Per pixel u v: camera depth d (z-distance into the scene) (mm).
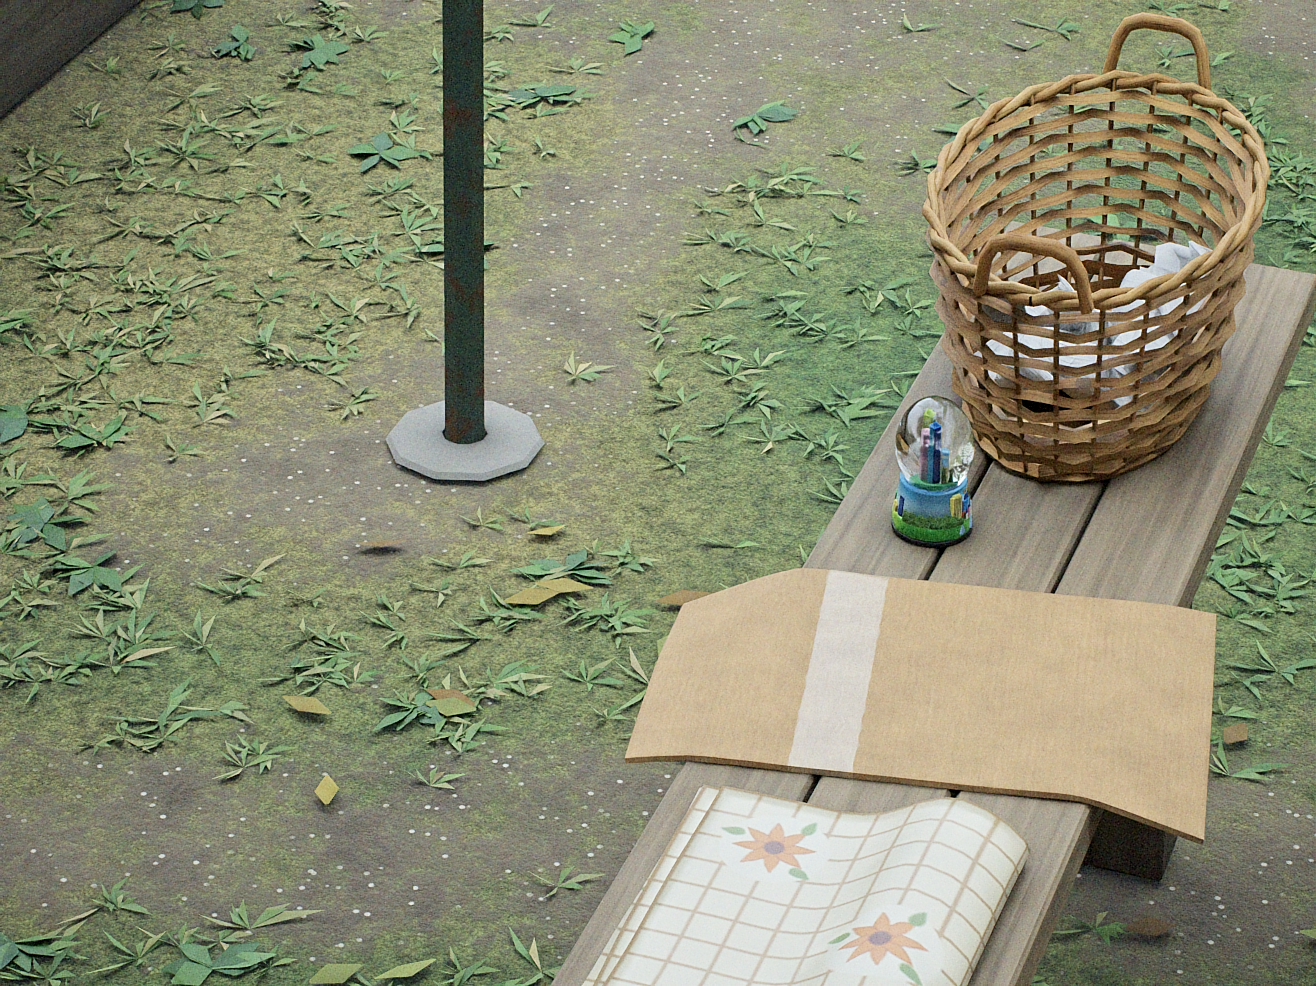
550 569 4137
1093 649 3011
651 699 2954
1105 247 3523
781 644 3005
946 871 2691
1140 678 2977
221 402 4441
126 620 4026
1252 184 3358
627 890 2728
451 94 4217
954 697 2947
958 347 3237
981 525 3184
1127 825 3655
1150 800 2851
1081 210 3516
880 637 3019
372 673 3948
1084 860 3682
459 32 4189
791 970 2632
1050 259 3616
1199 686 2979
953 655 2999
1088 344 3311
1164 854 3661
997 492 3232
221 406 4439
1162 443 3283
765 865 2749
